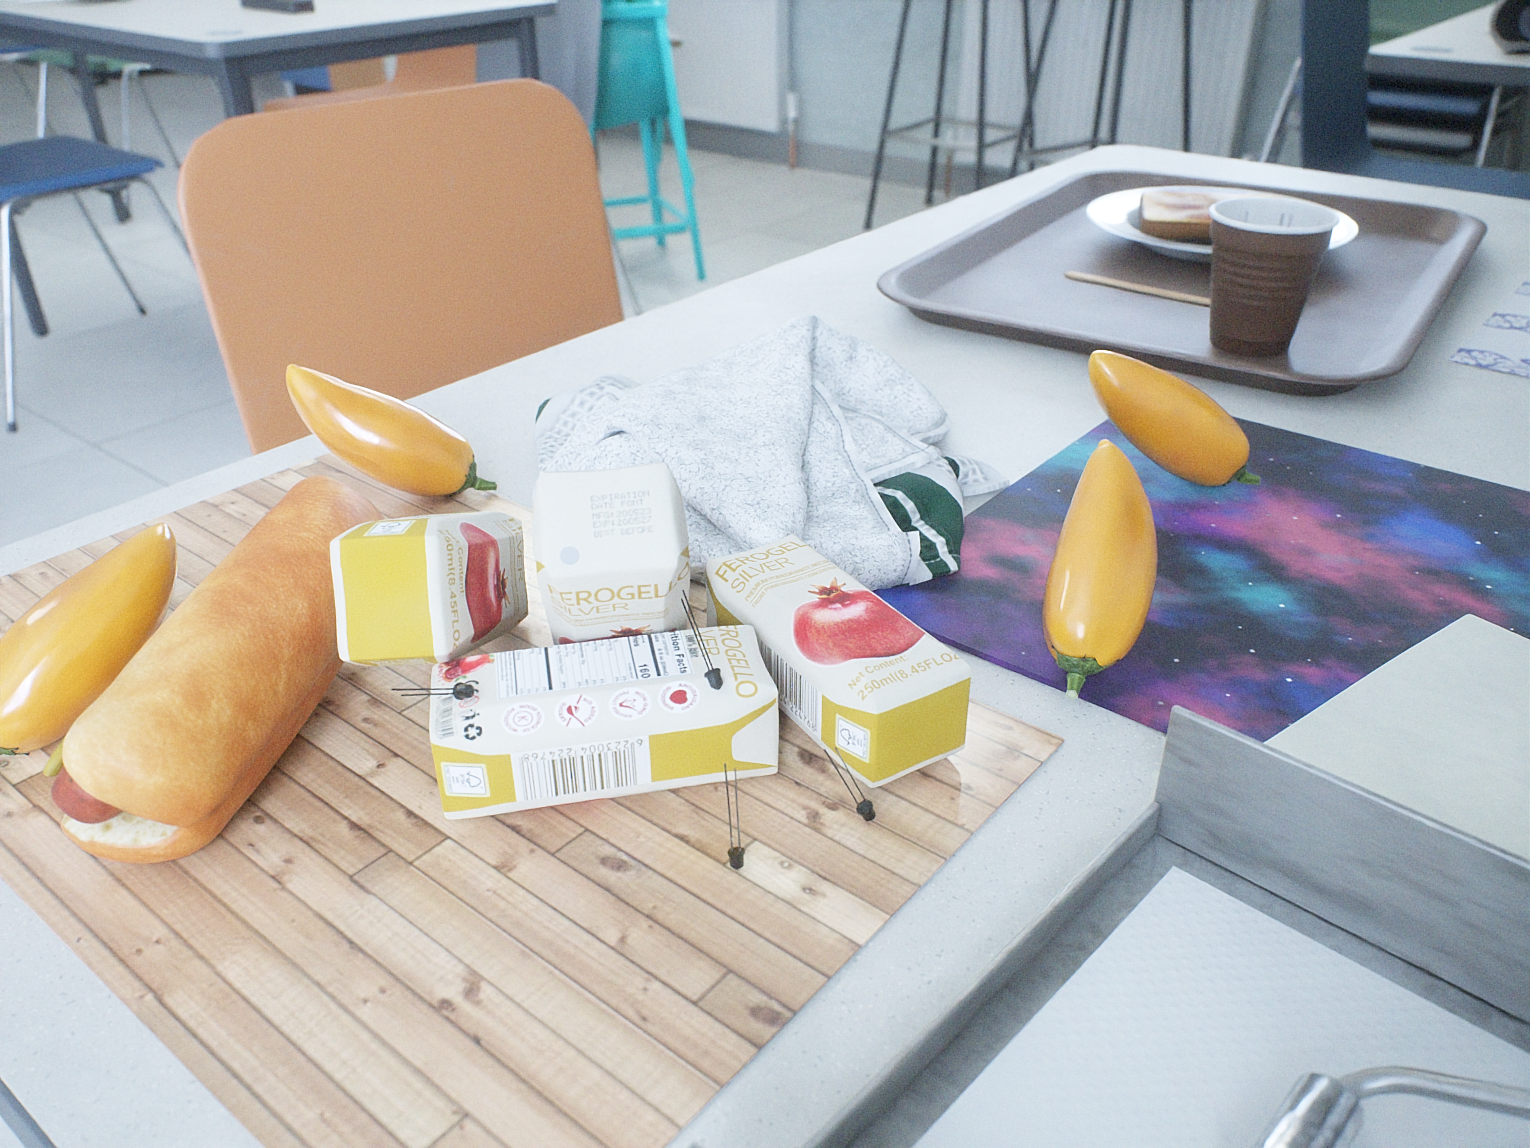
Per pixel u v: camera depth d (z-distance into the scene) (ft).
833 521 1.706
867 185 13.887
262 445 3.473
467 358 3.844
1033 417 2.179
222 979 1.100
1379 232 3.151
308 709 1.352
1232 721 1.405
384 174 3.563
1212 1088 0.983
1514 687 1.456
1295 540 1.767
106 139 12.246
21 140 16.212
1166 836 1.236
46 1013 1.076
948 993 1.090
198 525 1.834
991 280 2.820
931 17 12.926
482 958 1.119
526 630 1.586
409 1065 1.022
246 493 1.924
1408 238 3.102
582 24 8.997
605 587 1.210
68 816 1.188
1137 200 3.213
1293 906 1.160
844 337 2.017
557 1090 1.001
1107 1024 1.037
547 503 1.205
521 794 1.241
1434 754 1.350
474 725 1.210
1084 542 1.461
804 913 1.165
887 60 13.446
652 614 1.283
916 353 2.454
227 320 3.349
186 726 1.147
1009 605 1.620
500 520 1.505
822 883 1.198
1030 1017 1.052
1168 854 1.220
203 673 1.178
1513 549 1.742
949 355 2.443
